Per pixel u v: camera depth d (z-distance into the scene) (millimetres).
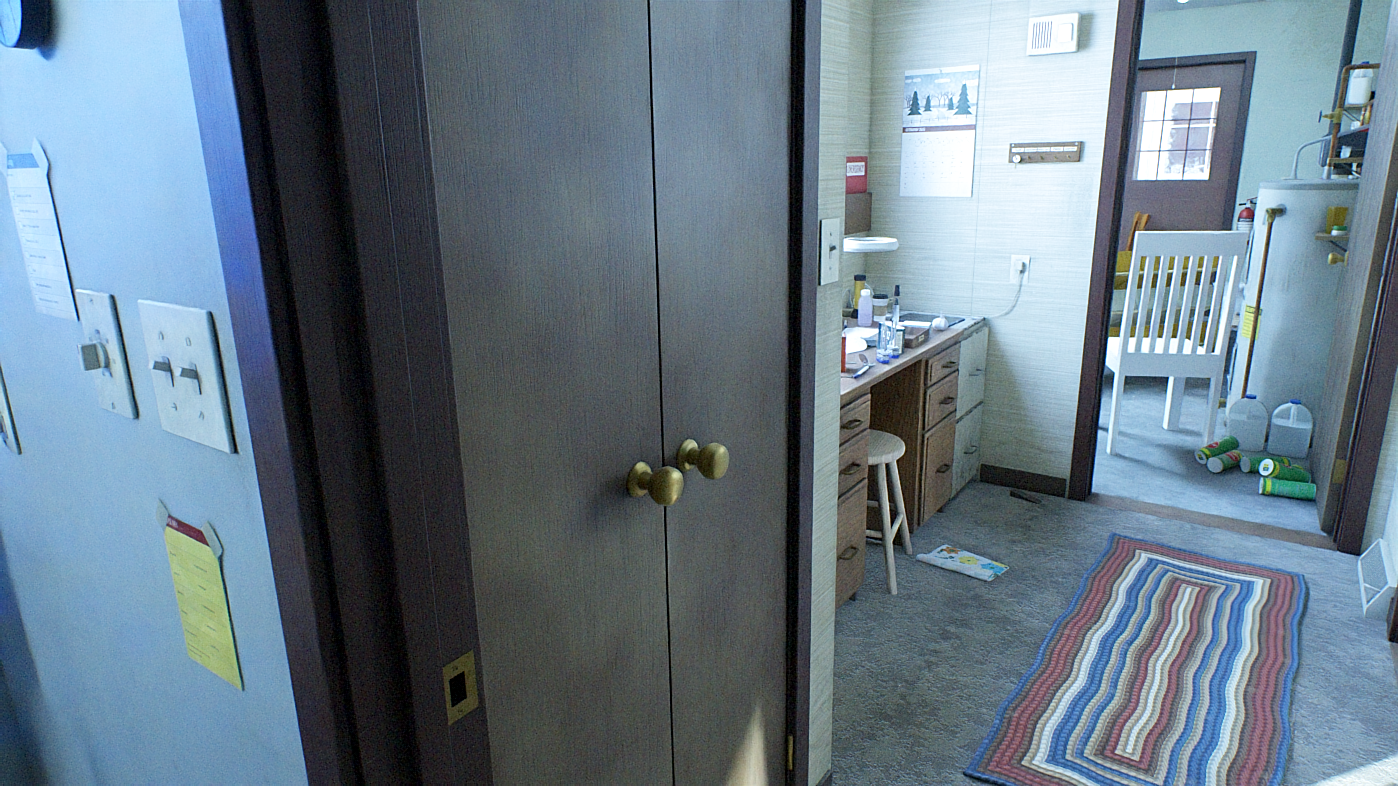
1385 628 2428
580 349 980
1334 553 2885
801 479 1471
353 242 575
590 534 1040
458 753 731
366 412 611
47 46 687
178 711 861
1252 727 2014
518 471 923
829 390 1553
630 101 995
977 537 3062
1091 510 3274
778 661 1533
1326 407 3366
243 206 537
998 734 2004
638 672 1166
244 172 527
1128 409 4555
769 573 1457
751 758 1494
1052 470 3408
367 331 591
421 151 620
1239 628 2434
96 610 942
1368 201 3037
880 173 3547
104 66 637
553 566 991
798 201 1346
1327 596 2608
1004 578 2761
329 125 559
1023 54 3127
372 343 595
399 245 615
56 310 801
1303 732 2002
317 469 587
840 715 2098
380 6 578
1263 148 6435
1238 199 6599
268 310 549
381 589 642
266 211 538
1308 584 2682
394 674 663
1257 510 3242
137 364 725
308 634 619
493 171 839
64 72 680
